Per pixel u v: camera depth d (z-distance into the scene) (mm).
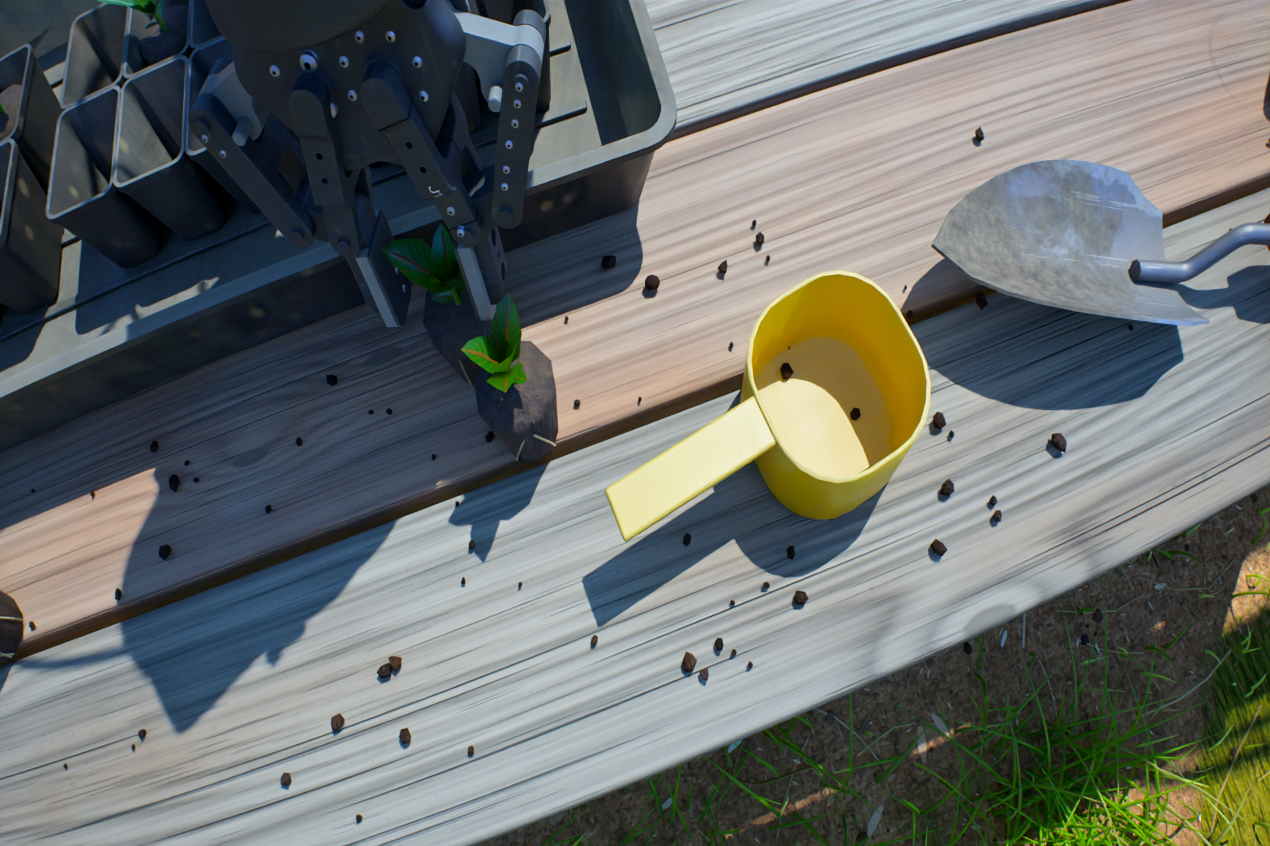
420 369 369
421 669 321
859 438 344
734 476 343
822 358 359
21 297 376
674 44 433
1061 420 344
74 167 370
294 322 368
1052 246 356
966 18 431
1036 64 418
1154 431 340
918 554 327
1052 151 396
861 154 400
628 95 388
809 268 378
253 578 337
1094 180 361
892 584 323
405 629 327
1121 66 416
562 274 384
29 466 363
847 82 418
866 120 408
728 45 431
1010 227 353
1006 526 329
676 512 339
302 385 370
